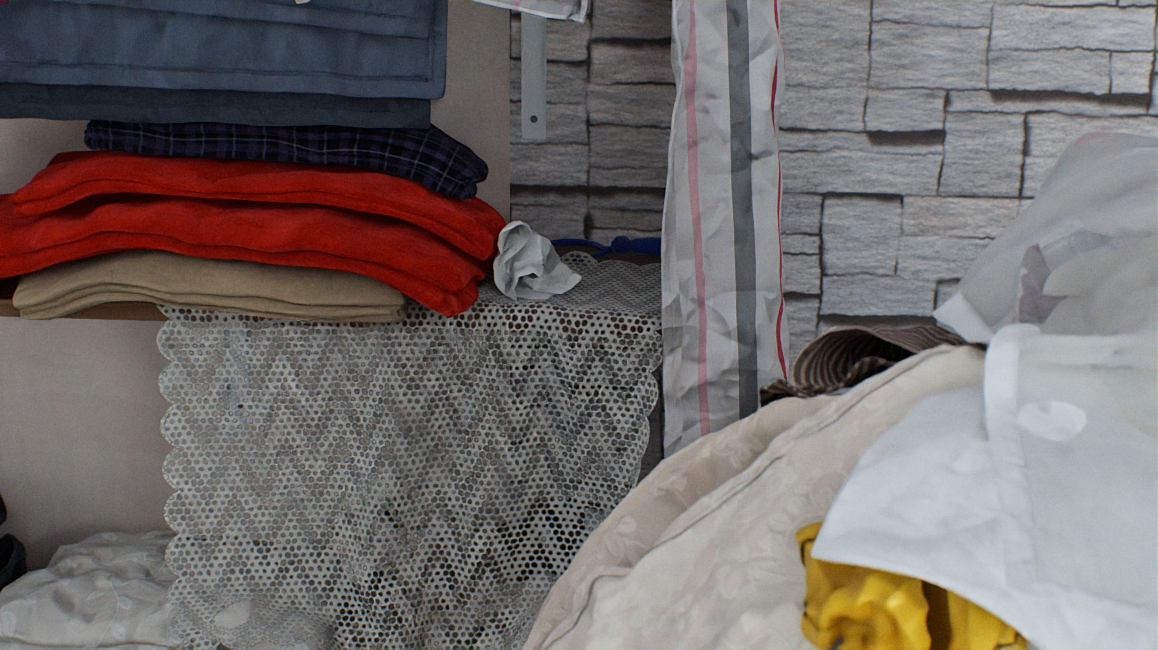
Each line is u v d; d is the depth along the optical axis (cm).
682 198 262.5
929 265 290.9
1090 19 279.9
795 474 148.4
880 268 291.5
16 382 304.5
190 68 257.7
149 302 270.2
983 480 134.1
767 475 150.8
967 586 128.4
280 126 264.9
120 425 305.4
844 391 297.0
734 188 263.3
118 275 261.6
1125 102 282.8
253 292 262.6
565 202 291.6
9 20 257.6
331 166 270.4
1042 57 281.8
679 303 264.2
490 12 284.7
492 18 285.0
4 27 258.1
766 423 157.3
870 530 132.0
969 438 137.1
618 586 153.1
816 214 289.9
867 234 290.2
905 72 283.5
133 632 267.0
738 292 267.3
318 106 260.5
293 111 259.9
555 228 292.7
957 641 129.1
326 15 253.7
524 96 287.5
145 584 277.6
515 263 271.3
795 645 136.4
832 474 145.4
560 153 289.6
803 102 285.5
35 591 275.8
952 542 130.6
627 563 162.7
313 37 256.9
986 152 285.9
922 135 285.8
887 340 162.6
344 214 266.7
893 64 283.3
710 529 151.8
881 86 284.2
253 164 269.3
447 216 263.9
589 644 149.1
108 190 264.2
